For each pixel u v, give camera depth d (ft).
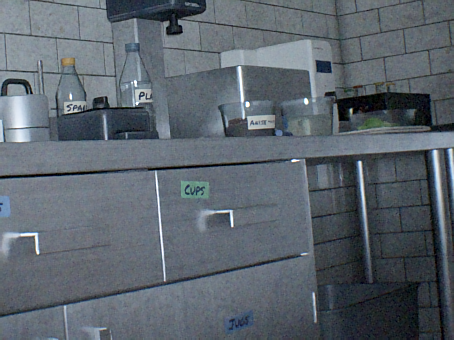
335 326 6.376
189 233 4.670
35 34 7.118
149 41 6.937
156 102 6.891
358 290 7.723
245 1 9.333
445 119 9.868
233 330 4.817
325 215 9.889
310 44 7.831
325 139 5.802
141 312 4.319
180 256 4.591
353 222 10.298
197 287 4.652
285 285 5.238
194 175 4.771
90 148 4.213
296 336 5.247
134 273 4.325
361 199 10.158
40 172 3.968
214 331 4.700
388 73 10.301
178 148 4.681
